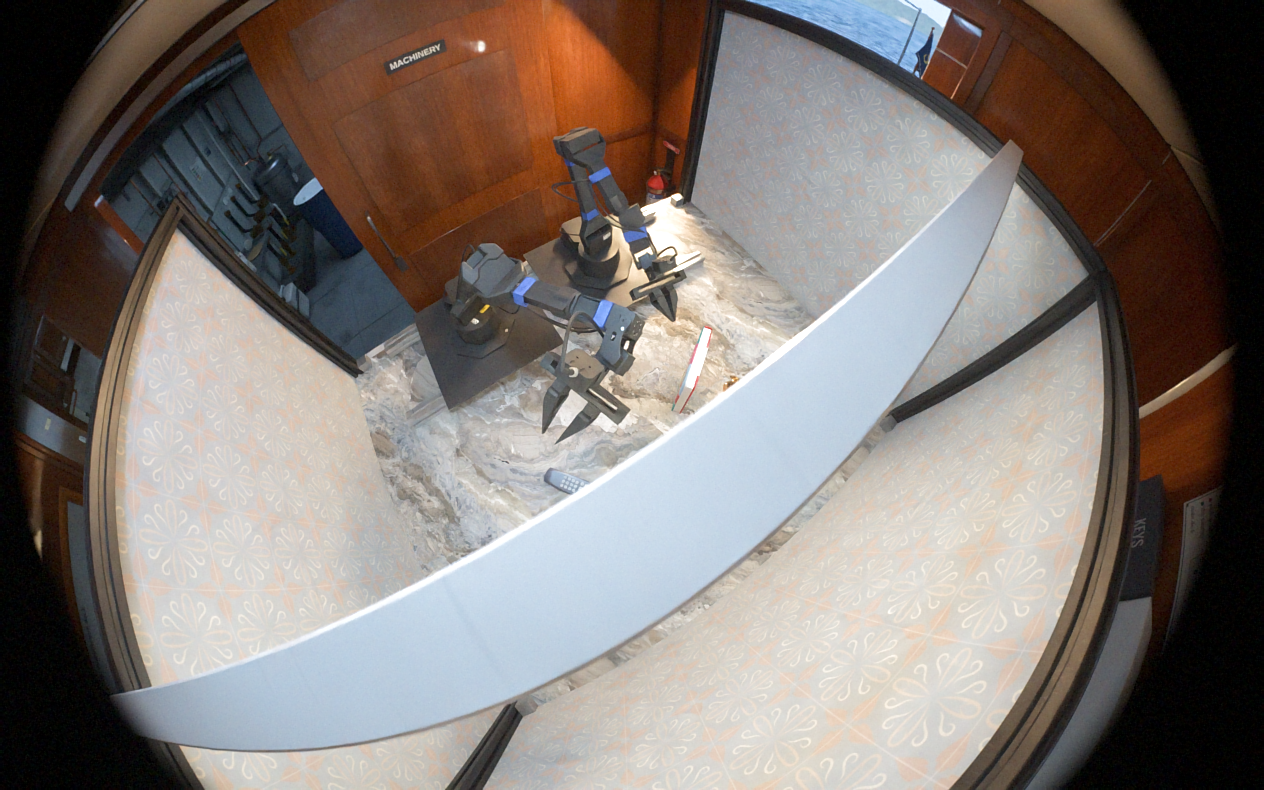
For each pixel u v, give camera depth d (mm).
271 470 418
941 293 104
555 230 1694
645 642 675
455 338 969
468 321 903
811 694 247
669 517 72
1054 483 182
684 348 1024
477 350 952
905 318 97
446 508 809
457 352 949
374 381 962
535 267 1097
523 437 902
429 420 914
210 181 1207
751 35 640
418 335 1018
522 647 59
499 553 68
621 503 74
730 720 282
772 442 80
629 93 1305
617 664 648
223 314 414
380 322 2108
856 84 521
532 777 288
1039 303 383
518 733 463
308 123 609
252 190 1874
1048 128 281
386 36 570
